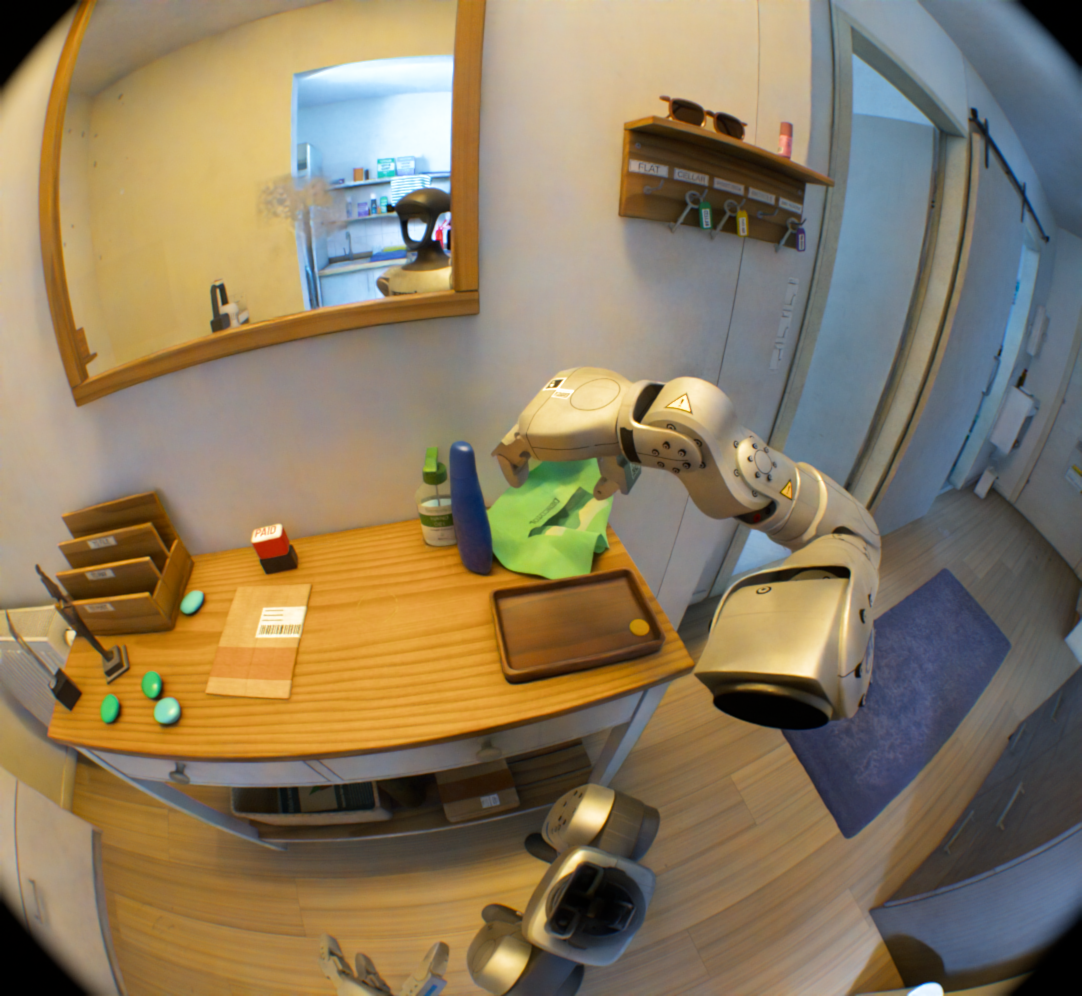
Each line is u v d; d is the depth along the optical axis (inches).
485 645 18.90
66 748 23.99
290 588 20.33
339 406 20.18
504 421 23.89
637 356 23.89
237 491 20.64
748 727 44.58
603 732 45.10
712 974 20.21
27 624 14.60
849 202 48.41
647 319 22.60
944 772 32.70
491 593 20.22
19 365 9.56
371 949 21.94
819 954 18.70
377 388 20.34
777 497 10.15
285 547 20.59
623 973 21.75
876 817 31.18
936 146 29.75
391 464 23.20
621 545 24.53
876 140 37.42
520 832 35.17
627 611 20.47
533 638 19.08
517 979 9.33
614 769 29.14
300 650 17.58
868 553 9.23
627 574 21.91
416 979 7.93
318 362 18.44
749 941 22.73
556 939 9.91
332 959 8.26
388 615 19.84
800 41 12.12
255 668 16.18
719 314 23.65
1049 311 55.76
